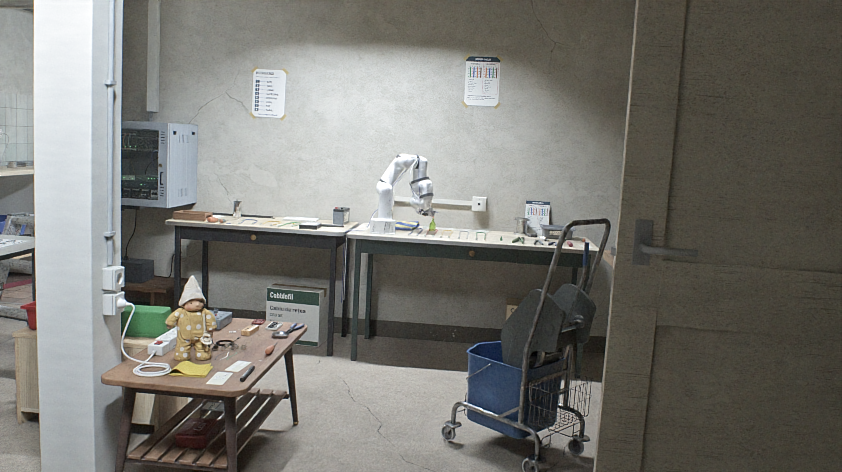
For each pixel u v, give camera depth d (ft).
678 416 5.854
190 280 8.422
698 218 5.640
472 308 15.247
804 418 5.722
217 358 8.589
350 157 15.042
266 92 14.998
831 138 5.434
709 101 5.520
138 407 9.633
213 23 14.908
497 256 13.215
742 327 5.661
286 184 15.222
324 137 15.031
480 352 10.413
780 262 5.599
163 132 14.092
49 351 7.793
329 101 14.927
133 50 15.113
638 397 5.838
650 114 5.553
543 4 14.342
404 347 14.769
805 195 5.512
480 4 14.439
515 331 9.460
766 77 5.443
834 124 5.419
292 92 14.963
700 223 5.643
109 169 7.785
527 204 14.852
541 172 14.772
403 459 9.539
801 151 5.476
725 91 5.495
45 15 7.318
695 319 5.701
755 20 5.402
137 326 9.848
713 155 5.566
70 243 7.613
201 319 8.453
